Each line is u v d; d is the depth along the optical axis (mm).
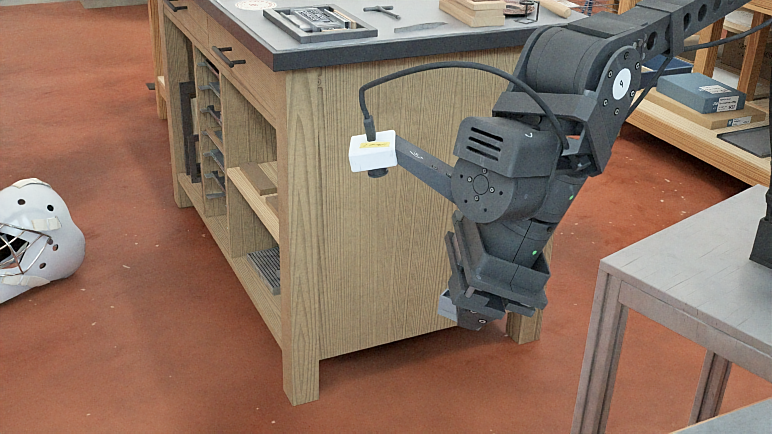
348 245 1972
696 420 1707
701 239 1312
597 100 616
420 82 1868
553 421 2077
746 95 3499
